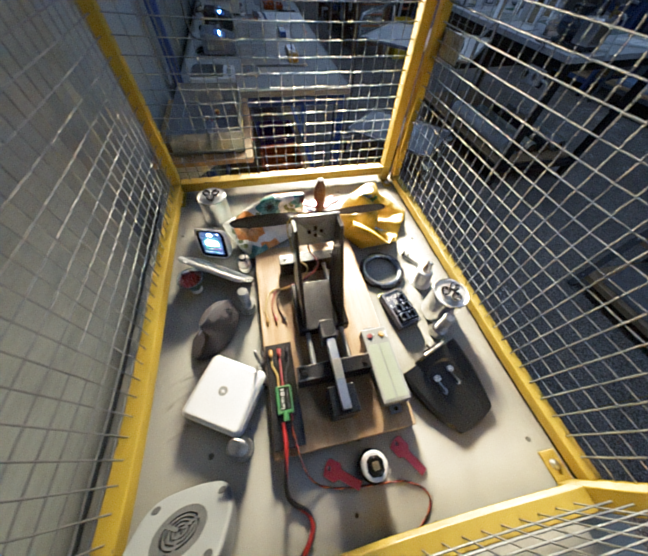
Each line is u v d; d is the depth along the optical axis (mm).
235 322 490
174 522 308
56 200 393
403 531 350
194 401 399
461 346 505
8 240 318
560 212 2119
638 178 2438
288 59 1247
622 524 370
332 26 5236
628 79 3187
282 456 372
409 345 502
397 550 308
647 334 1394
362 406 415
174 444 392
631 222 2075
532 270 1747
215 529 293
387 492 372
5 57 360
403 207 743
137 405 381
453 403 431
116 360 466
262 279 549
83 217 440
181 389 437
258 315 524
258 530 344
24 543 294
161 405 422
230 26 1470
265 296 525
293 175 736
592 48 1620
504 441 416
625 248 1415
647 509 284
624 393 1311
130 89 514
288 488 354
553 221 2051
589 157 2638
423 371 449
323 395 422
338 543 340
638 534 1017
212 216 630
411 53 568
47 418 333
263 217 406
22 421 305
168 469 375
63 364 362
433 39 538
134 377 388
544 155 2281
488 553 344
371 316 510
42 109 401
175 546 284
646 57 1692
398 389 407
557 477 391
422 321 533
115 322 477
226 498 326
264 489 367
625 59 1670
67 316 379
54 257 373
